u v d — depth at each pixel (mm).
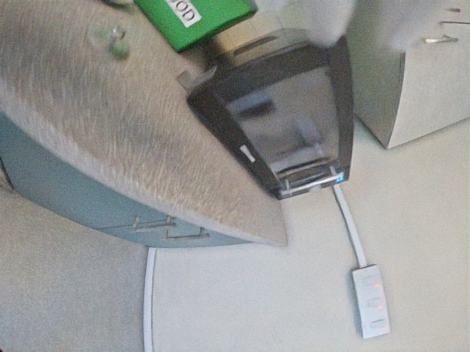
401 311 223
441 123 416
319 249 500
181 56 293
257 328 388
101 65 109
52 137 70
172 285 639
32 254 237
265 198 495
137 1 157
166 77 223
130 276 642
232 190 311
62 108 72
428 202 373
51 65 57
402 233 379
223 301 507
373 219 465
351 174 607
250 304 465
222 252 659
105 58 114
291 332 339
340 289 378
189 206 187
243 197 346
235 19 228
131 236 547
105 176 116
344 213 521
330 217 552
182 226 373
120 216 321
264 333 367
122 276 600
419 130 462
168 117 204
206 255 681
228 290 534
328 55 183
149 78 183
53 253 334
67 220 468
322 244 506
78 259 435
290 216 631
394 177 501
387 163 546
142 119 158
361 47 397
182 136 223
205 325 451
